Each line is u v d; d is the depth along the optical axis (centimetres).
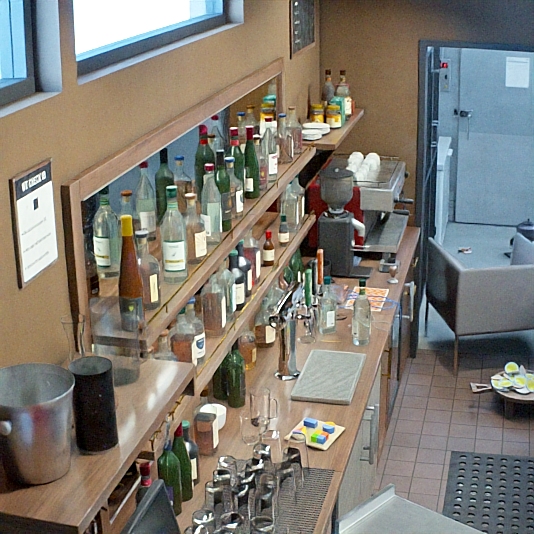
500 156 900.0
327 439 364.5
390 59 586.0
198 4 421.1
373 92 595.7
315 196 550.1
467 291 599.1
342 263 528.2
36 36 247.3
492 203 917.3
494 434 547.8
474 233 902.2
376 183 550.2
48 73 250.1
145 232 285.6
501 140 894.6
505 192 910.5
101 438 216.6
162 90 326.3
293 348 413.0
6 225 227.4
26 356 242.4
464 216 928.5
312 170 597.4
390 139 603.2
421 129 595.0
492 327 610.4
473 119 894.7
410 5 571.4
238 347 386.2
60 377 212.4
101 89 276.1
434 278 645.4
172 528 280.6
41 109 240.2
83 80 269.1
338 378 410.3
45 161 242.5
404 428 558.3
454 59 884.0
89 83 267.5
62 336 263.1
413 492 493.8
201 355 338.4
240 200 375.2
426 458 525.7
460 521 465.3
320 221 523.3
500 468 510.6
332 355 432.5
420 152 600.1
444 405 583.5
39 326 248.7
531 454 524.6
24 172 232.0
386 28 579.9
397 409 580.5
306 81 561.7
